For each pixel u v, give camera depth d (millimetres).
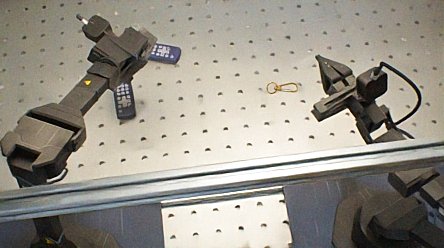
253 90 1439
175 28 1545
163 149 1361
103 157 1355
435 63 1467
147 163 1344
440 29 1522
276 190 1294
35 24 1564
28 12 1586
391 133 994
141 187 454
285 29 1534
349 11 1560
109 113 1415
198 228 1261
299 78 1454
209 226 1263
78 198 450
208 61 1487
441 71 1454
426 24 1531
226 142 1367
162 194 455
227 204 1288
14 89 1458
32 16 1578
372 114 985
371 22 1539
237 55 1495
